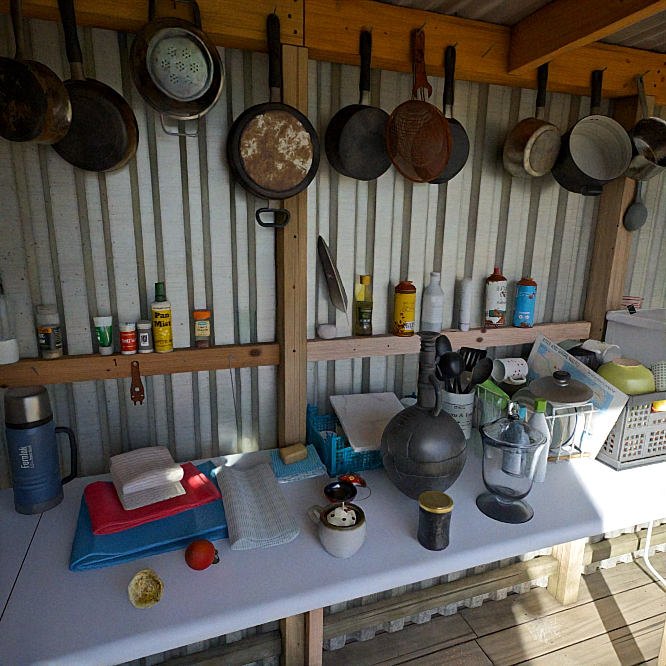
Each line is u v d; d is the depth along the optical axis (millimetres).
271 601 881
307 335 1486
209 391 1444
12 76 957
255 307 1415
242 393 1481
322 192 1430
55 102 1005
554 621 1976
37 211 1195
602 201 1751
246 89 1290
